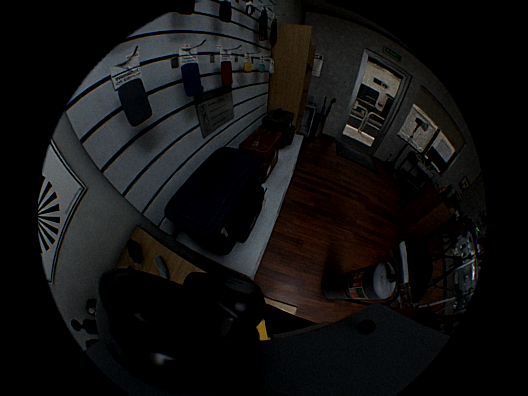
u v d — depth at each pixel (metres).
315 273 1.018
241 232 0.439
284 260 1.074
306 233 1.203
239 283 0.097
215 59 0.259
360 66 0.810
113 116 0.116
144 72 0.106
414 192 1.743
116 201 0.230
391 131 1.424
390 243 1.148
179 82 0.228
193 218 0.339
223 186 0.393
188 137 0.399
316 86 1.485
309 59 0.774
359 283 0.538
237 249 0.549
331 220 1.282
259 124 0.967
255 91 0.654
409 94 0.616
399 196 1.588
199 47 0.165
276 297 0.920
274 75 0.702
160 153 0.323
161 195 0.385
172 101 0.251
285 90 0.802
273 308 0.078
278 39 0.388
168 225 0.462
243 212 0.463
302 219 1.275
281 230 1.210
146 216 0.341
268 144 0.592
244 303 0.053
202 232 0.321
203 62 0.232
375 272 0.457
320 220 1.277
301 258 1.084
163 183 0.377
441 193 0.619
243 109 0.649
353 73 0.974
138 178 0.275
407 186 1.800
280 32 0.322
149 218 0.356
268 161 0.634
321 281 0.982
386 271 0.434
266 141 0.607
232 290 0.058
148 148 0.265
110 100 0.080
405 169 1.780
